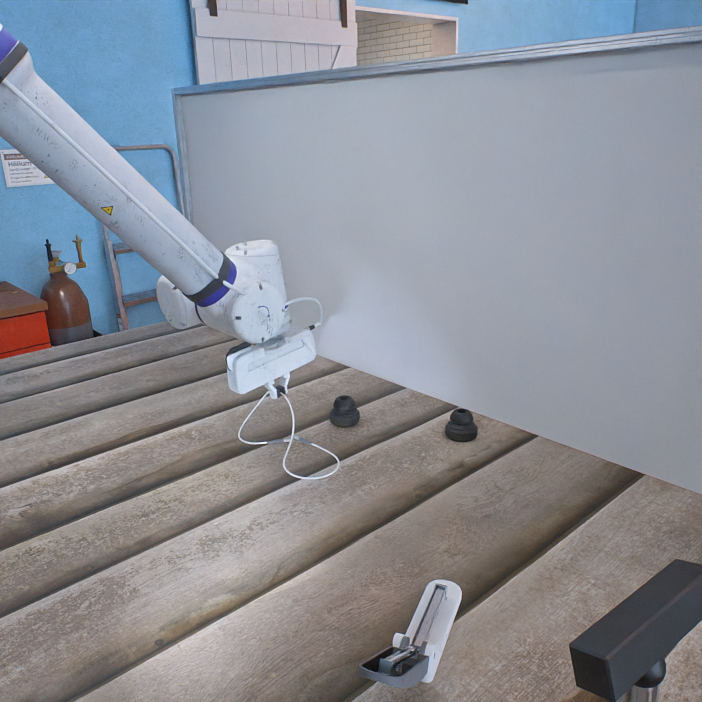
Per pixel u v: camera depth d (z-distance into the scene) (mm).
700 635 811
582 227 1152
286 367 1320
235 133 1868
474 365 1412
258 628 845
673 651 788
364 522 1060
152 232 921
